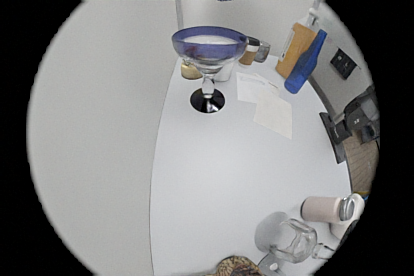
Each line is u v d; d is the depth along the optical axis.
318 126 0.238
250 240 0.132
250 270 0.069
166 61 0.256
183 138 0.221
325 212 0.087
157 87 0.217
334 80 0.982
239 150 0.210
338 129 0.184
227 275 0.072
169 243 0.131
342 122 0.170
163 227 0.145
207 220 0.154
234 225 0.148
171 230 0.143
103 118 0.082
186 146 0.214
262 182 0.181
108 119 0.089
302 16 0.198
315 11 0.094
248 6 0.241
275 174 0.186
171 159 0.202
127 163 0.120
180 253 0.122
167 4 0.176
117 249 0.059
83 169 0.055
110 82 0.085
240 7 0.251
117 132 0.104
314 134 0.225
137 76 0.137
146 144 0.177
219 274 0.082
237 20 0.304
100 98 0.075
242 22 0.309
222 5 0.252
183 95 0.275
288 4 0.179
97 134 0.074
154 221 0.149
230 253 0.122
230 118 0.243
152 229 0.141
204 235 0.141
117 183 0.096
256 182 0.181
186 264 0.111
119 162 0.105
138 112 0.150
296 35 0.193
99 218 0.056
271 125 0.235
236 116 0.246
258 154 0.205
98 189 0.067
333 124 0.231
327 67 1.056
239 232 0.141
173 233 0.141
